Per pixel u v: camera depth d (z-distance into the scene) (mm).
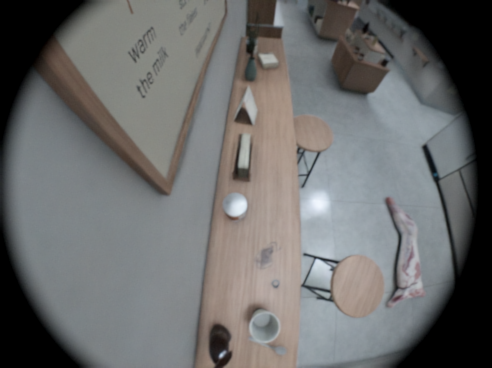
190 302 398
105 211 128
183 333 341
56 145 81
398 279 1276
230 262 566
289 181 682
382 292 742
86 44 79
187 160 326
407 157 1889
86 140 104
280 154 732
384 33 2966
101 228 124
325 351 1139
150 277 206
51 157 78
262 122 804
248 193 663
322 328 1220
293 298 517
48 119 73
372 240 1501
